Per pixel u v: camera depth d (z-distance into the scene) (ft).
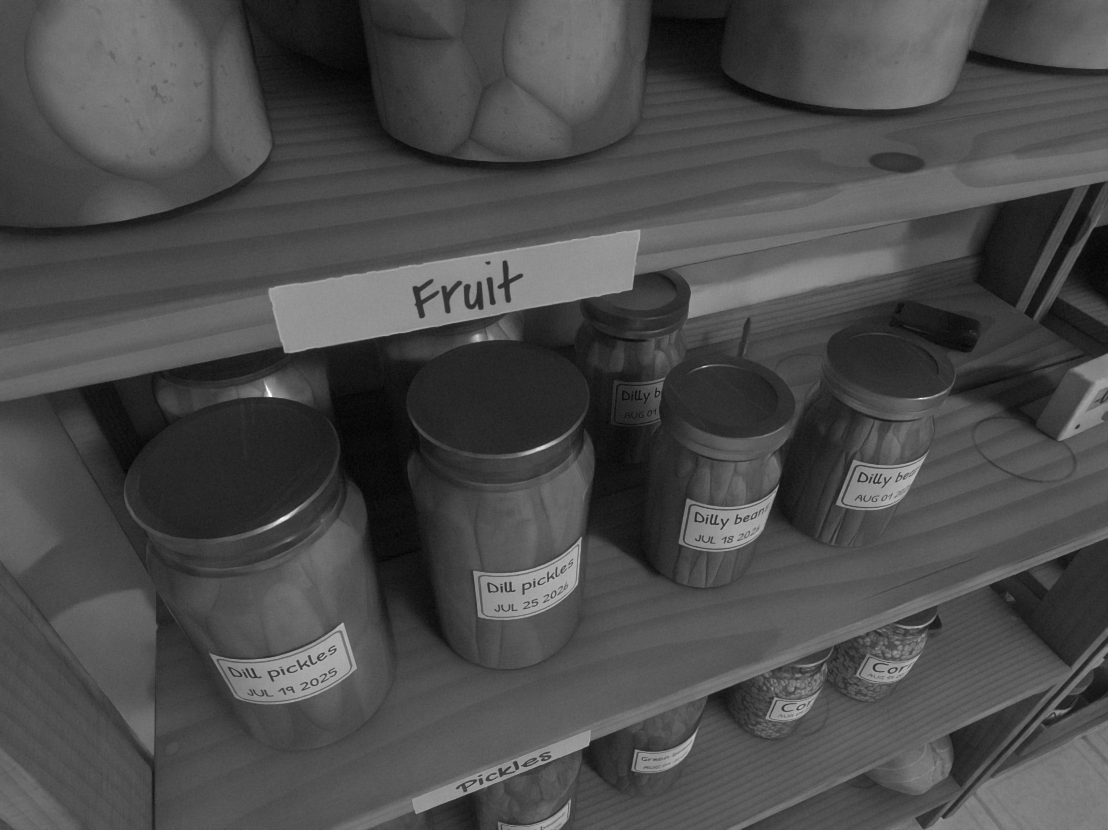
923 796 3.125
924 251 2.366
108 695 2.243
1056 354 2.191
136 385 1.648
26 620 0.946
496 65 0.666
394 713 1.335
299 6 0.915
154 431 1.737
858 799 3.113
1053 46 0.978
